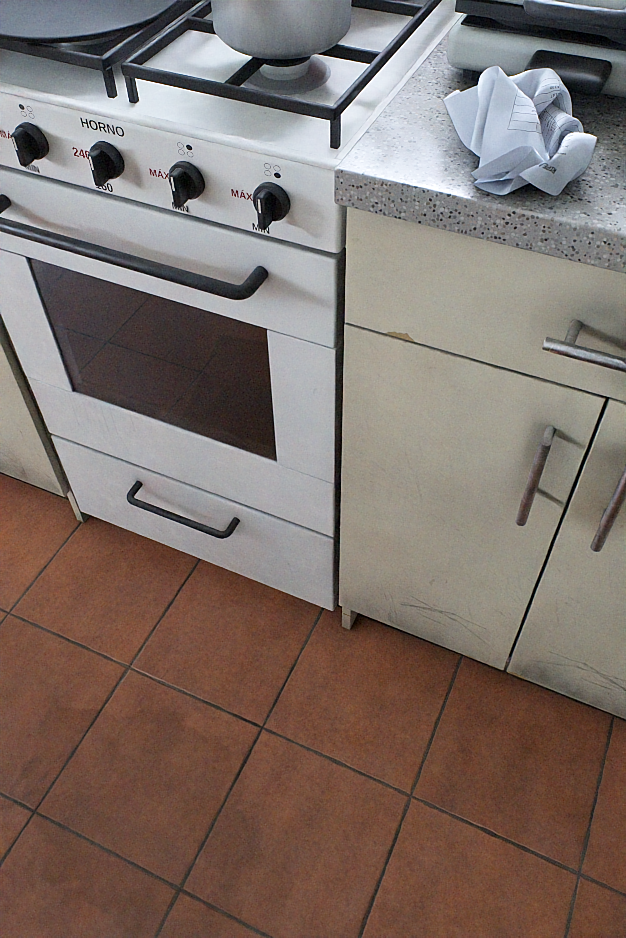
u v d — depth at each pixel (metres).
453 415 0.870
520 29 0.735
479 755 1.235
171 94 0.826
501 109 0.645
